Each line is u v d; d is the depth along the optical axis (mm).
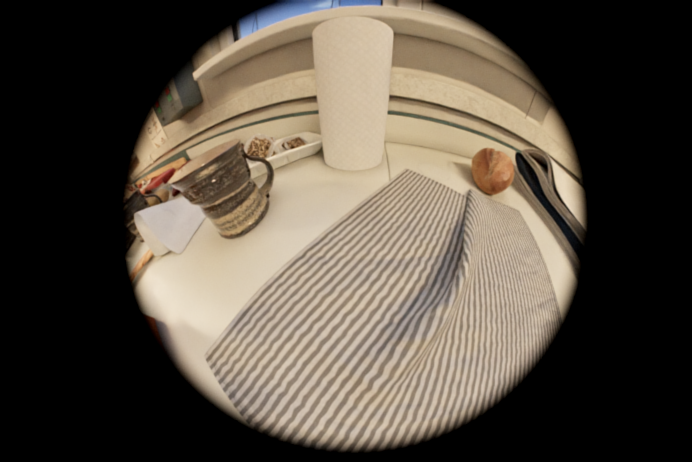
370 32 81
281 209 171
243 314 83
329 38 88
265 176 236
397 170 242
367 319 88
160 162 465
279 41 163
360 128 181
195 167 73
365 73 123
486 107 226
